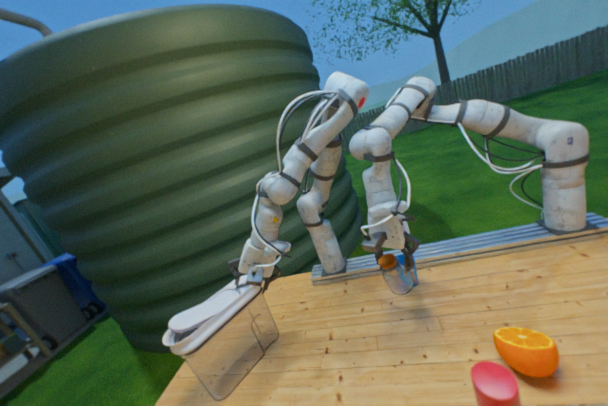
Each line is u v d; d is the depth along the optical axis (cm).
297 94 209.6
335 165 77.1
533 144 75.0
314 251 215.8
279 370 68.8
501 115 69.9
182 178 165.4
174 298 190.1
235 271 71.8
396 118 63.8
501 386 31.9
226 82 168.7
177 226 173.4
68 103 150.2
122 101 149.5
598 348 48.8
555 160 69.0
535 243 77.9
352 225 270.6
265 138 186.0
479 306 66.1
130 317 205.1
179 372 80.9
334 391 58.4
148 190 163.3
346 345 68.9
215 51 166.5
